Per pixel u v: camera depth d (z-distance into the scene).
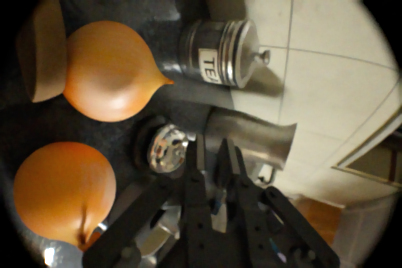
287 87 0.403
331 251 0.088
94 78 0.108
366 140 0.447
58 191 0.104
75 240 0.115
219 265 0.077
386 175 0.587
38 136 0.138
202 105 0.387
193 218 0.086
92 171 0.123
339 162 0.637
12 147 0.121
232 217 0.115
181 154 0.250
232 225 0.106
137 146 0.235
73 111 0.161
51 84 0.091
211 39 0.241
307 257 0.086
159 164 0.237
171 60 0.262
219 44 0.235
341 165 0.624
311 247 0.089
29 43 0.106
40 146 0.141
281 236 0.105
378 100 0.308
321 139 0.537
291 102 0.445
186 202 0.096
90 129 0.181
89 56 0.105
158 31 0.224
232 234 0.090
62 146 0.122
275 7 0.253
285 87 0.406
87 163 0.123
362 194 0.809
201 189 0.104
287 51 0.317
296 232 0.095
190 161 0.125
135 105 0.134
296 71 0.349
